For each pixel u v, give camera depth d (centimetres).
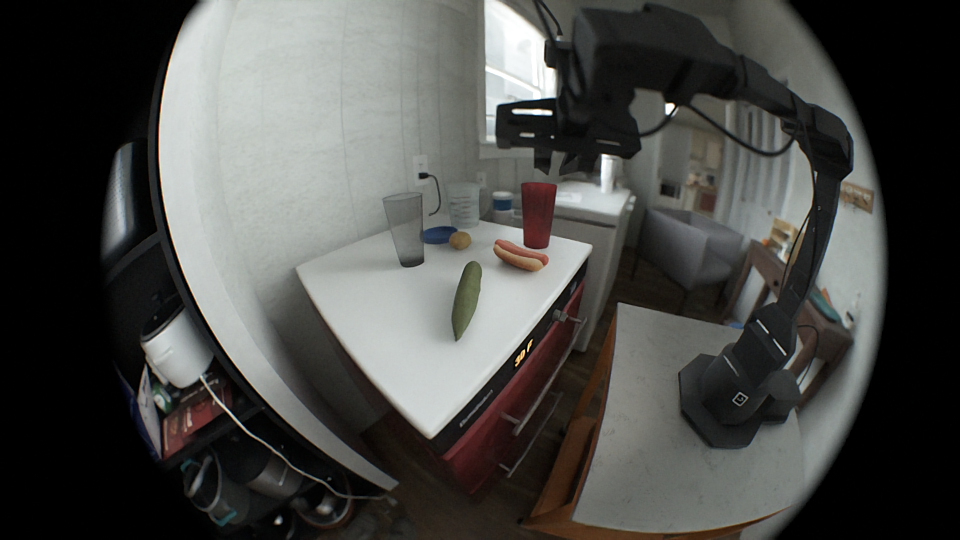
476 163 103.4
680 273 136.0
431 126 77.0
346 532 32.6
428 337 29.1
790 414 11.6
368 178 64.1
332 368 66.6
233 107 23.2
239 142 28.7
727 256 132.5
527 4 88.9
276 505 19.6
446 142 85.4
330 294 37.4
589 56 9.2
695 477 14.0
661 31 6.7
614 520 13.0
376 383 22.1
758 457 10.3
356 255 53.2
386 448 75.9
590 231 96.9
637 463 19.1
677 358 33.7
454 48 70.0
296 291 52.8
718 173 654.4
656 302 167.6
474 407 25.0
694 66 7.0
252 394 22.8
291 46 27.4
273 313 47.0
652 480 16.3
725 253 133.6
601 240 95.2
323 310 33.0
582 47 9.7
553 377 39.2
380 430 83.6
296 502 31.7
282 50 26.0
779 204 79.2
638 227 261.7
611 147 19.0
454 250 54.6
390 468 67.5
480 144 98.0
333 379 67.2
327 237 58.1
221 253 21.2
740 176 147.5
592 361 122.1
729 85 7.2
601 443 23.0
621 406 27.7
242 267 34.8
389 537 36.8
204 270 15.5
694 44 6.2
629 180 247.0
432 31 58.9
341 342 27.4
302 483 30.6
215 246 18.7
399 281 42.0
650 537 24.5
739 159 141.9
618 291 185.9
